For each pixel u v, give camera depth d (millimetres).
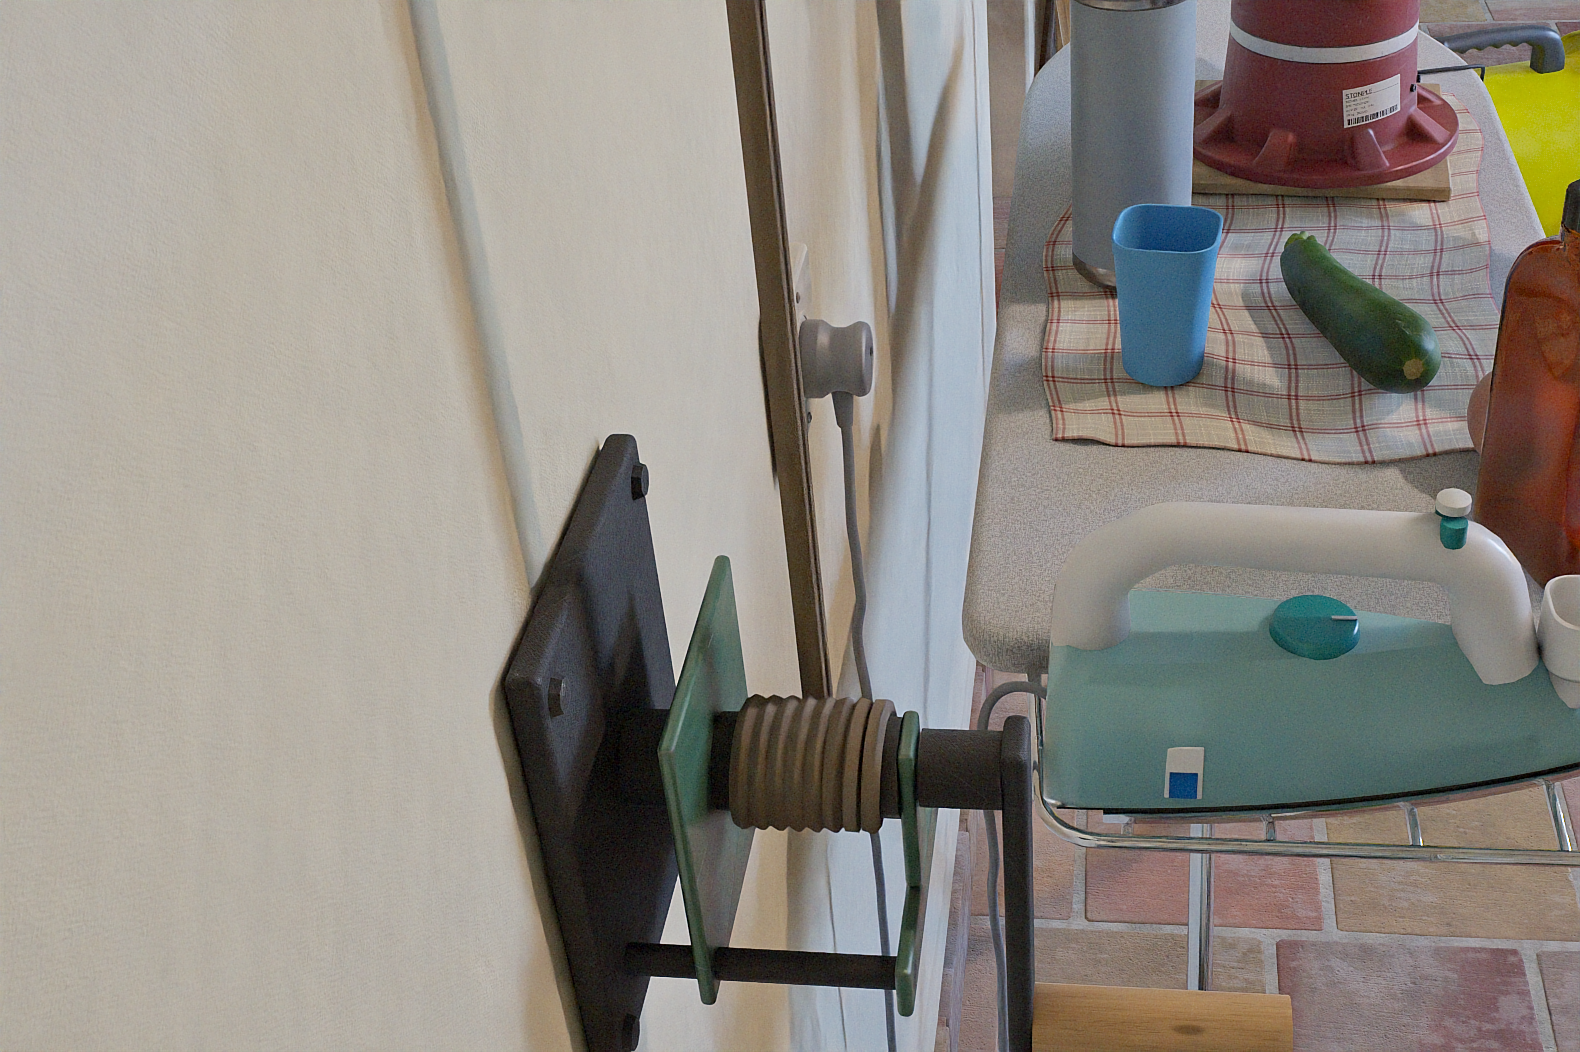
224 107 329
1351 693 856
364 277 393
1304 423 1121
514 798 497
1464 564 825
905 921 559
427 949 435
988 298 2284
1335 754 864
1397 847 860
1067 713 867
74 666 284
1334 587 992
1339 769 868
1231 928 1949
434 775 438
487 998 477
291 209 357
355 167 387
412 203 419
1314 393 1147
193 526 321
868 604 1209
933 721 1661
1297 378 1163
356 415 390
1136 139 1195
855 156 1119
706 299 720
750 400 810
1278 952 1916
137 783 303
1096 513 1065
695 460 705
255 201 342
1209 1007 596
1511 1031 1808
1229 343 1201
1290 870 2006
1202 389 1161
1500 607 833
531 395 506
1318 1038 1823
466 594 458
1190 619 891
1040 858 2053
